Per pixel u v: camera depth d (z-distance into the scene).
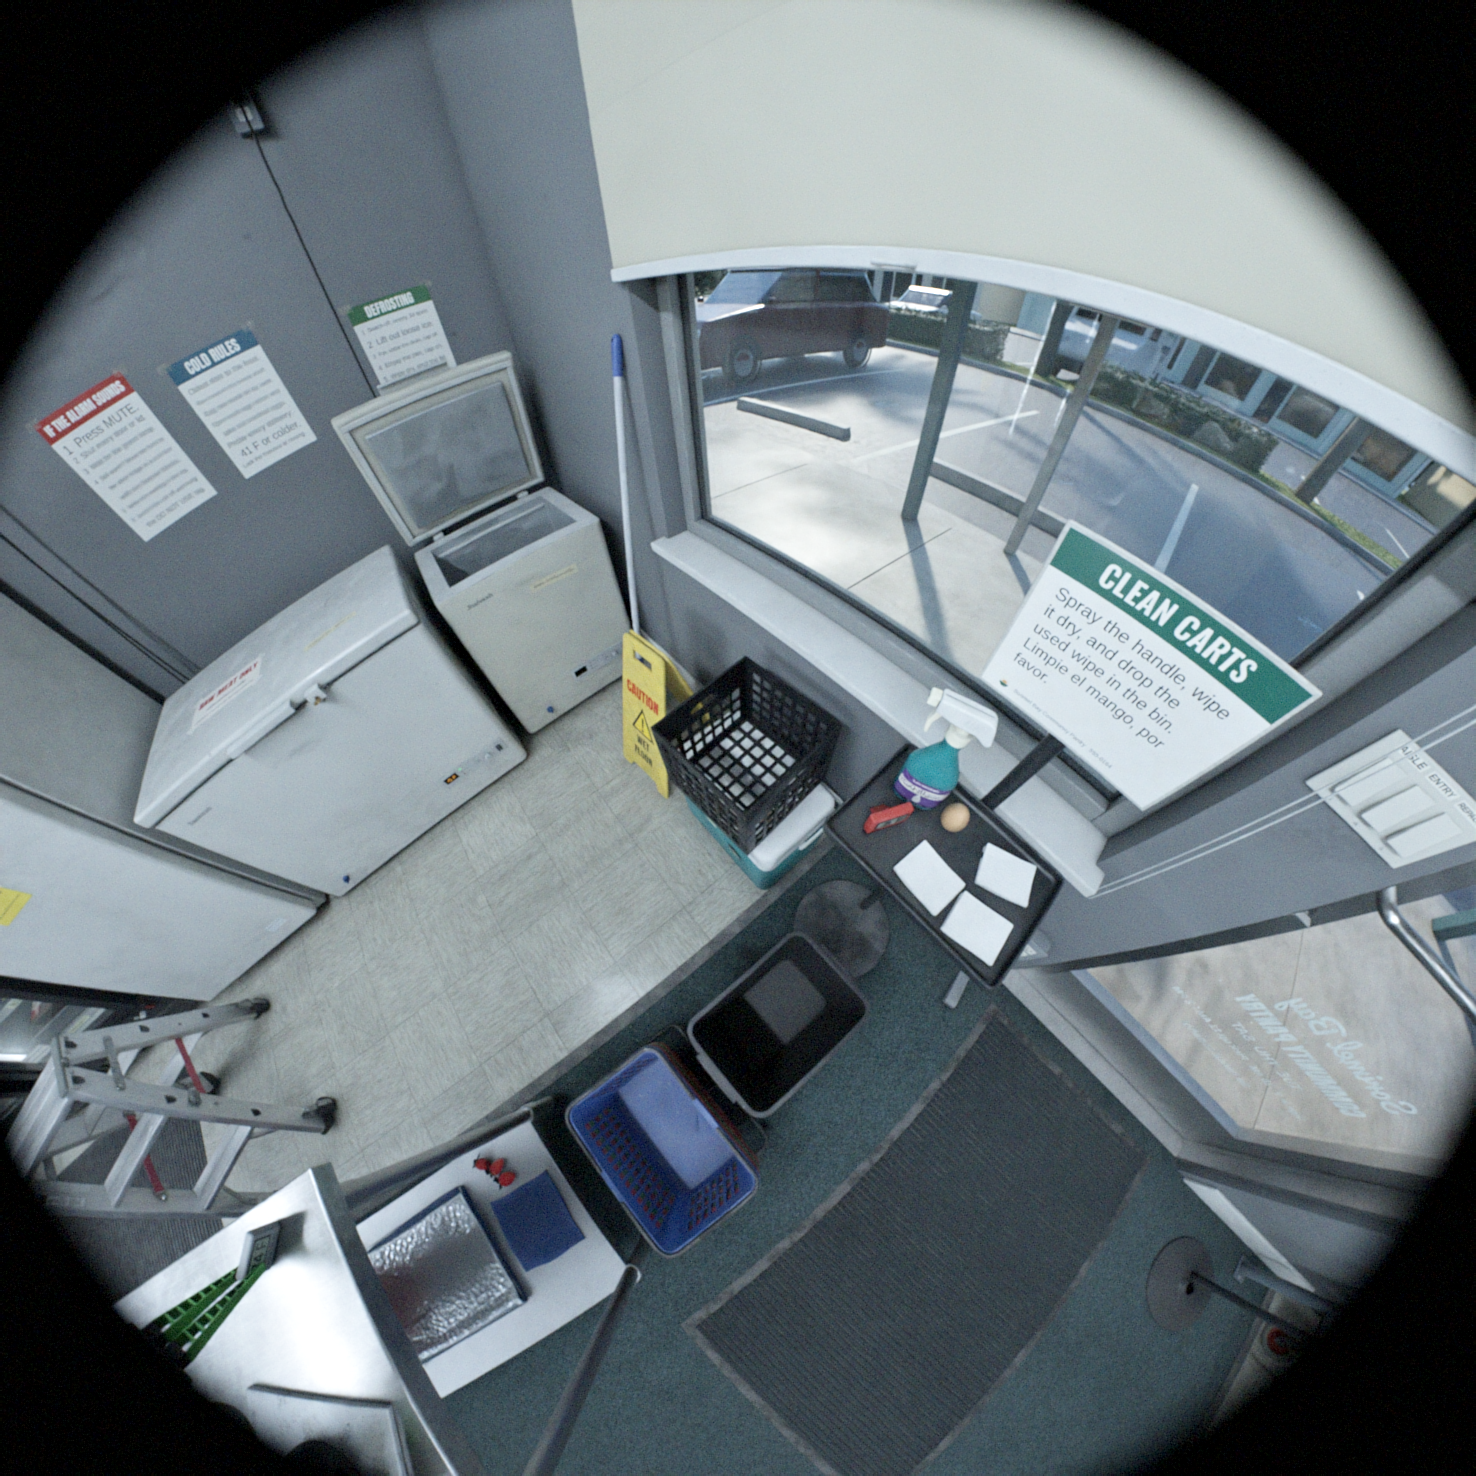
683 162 0.361
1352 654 0.234
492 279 0.934
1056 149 0.158
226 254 0.455
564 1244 0.707
